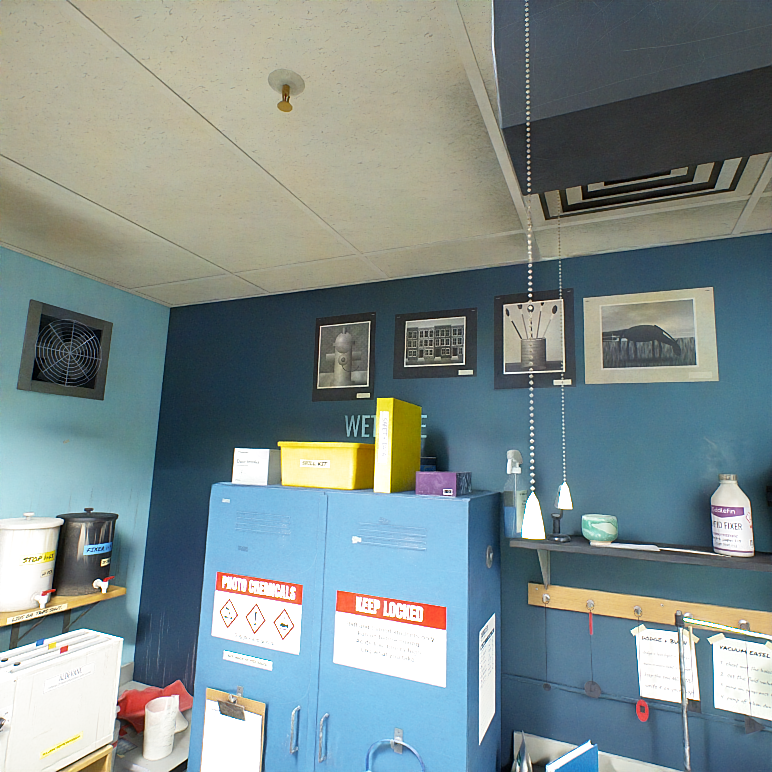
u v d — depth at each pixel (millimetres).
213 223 1659
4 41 943
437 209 1517
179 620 2281
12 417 1909
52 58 980
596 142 485
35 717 1326
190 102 1090
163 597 2338
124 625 2314
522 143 491
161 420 2519
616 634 1583
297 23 883
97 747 1479
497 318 1895
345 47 931
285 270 2056
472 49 923
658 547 1479
